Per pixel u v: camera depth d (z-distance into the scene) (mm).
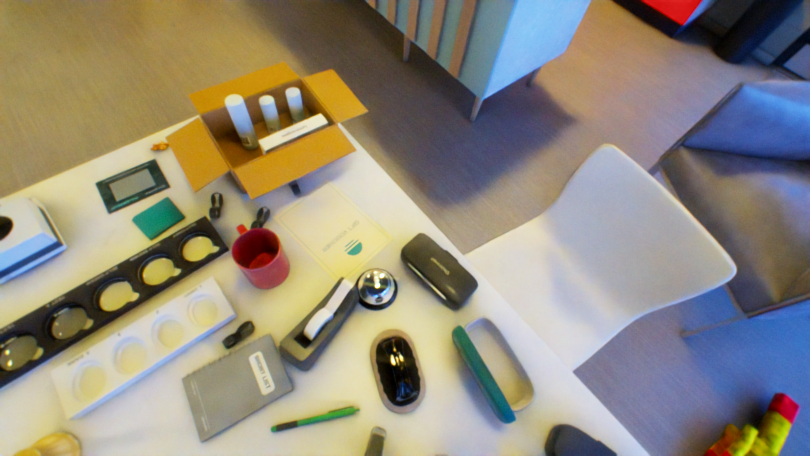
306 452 593
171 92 1917
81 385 605
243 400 611
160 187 796
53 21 2086
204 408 600
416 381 645
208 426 589
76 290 660
